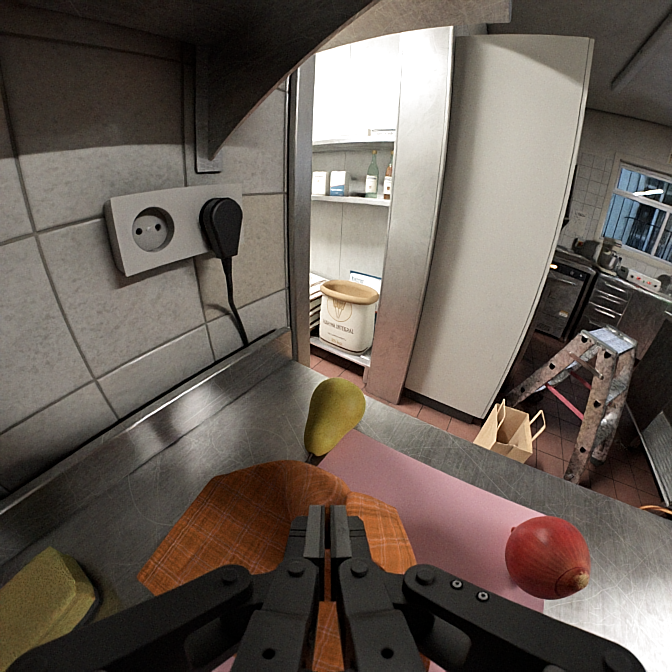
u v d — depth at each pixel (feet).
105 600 0.369
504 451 2.953
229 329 1.120
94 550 0.470
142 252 0.582
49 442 0.530
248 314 1.189
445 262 3.734
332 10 0.313
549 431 4.333
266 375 1.274
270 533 0.641
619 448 3.640
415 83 2.434
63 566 0.343
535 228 2.733
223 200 0.671
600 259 6.408
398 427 1.043
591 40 1.206
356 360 5.533
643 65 2.171
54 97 0.291
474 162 2.813
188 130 0.623
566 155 2.068
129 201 0.496
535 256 2.887
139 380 0.803
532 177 2.461
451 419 4.798
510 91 2.060
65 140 0.361
